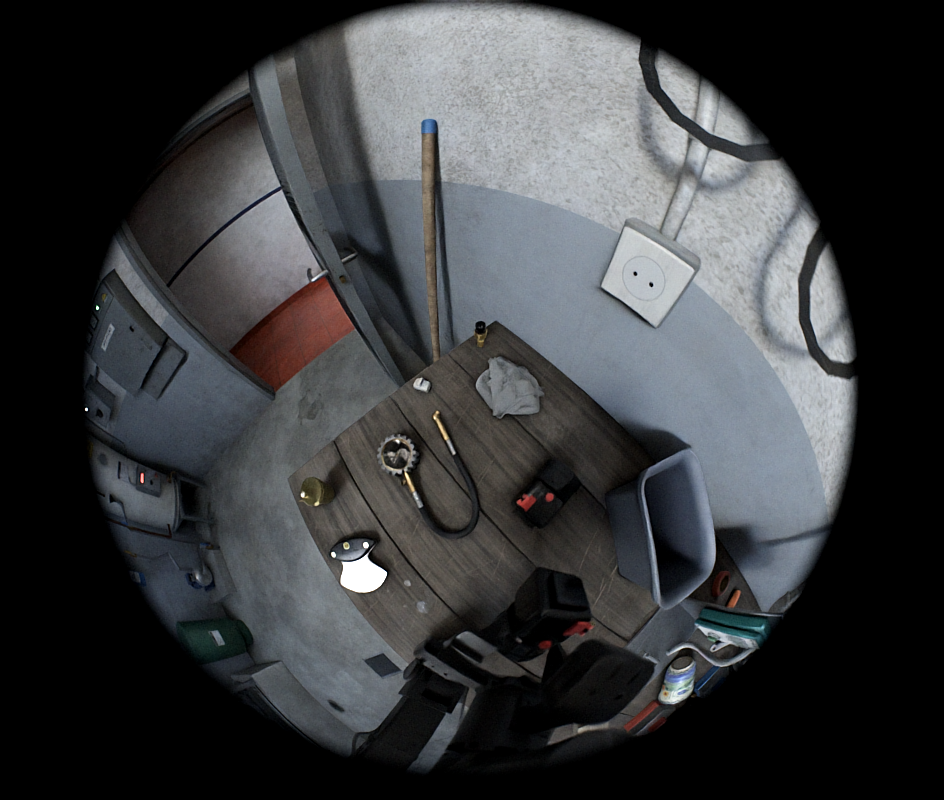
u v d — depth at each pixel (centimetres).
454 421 40.5
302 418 140.3
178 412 71.8
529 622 11.5
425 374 45.7
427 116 20.5
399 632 21.8
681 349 20.4
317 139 48.0
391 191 46.5
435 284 51.6
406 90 15.8
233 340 177.5
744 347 12.0
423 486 35.0
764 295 7.3
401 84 14.6
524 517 27.3
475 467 36.3
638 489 21.2
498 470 35.8
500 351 47.7
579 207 20.1
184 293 91.1
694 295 15.3
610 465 34.5
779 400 8.6
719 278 11.5
